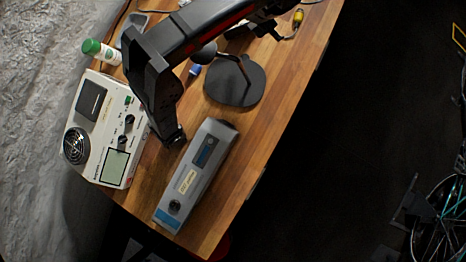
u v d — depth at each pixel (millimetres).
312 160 1446
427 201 1113
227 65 669
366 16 1389
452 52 1246
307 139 1453
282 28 657
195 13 282
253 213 1496
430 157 1295
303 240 1440
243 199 667
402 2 1330
